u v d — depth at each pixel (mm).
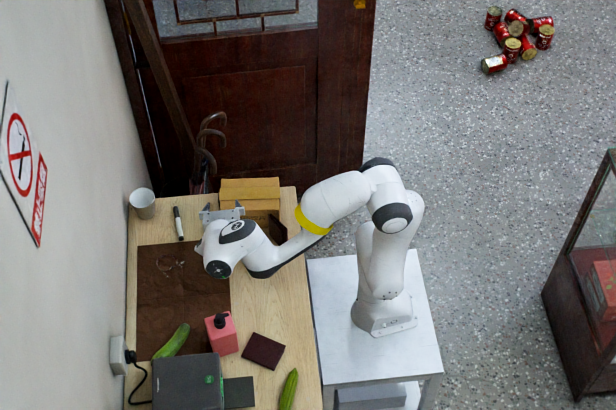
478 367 3313
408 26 4496
